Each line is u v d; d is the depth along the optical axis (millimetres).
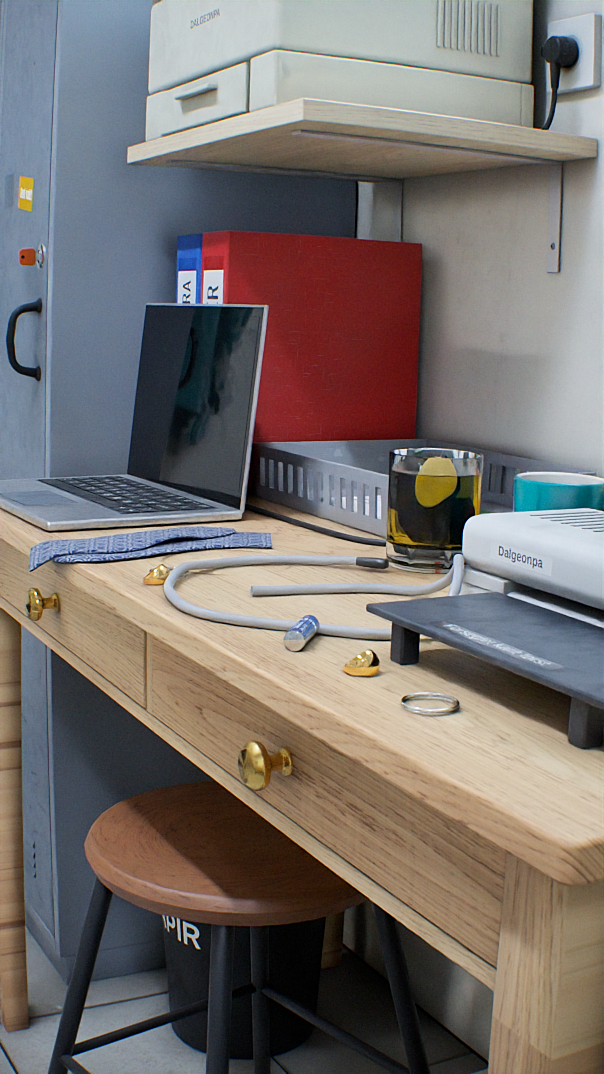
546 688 808
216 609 994
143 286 1710
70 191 1639
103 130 1645
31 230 1723
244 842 1281
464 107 1397
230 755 969
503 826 606
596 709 690
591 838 571
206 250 1596
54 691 1745
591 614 862
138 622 1016
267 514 1439
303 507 1473
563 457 1479
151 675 1109
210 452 1468
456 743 699
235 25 1356
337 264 1623
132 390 1728
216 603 1014
